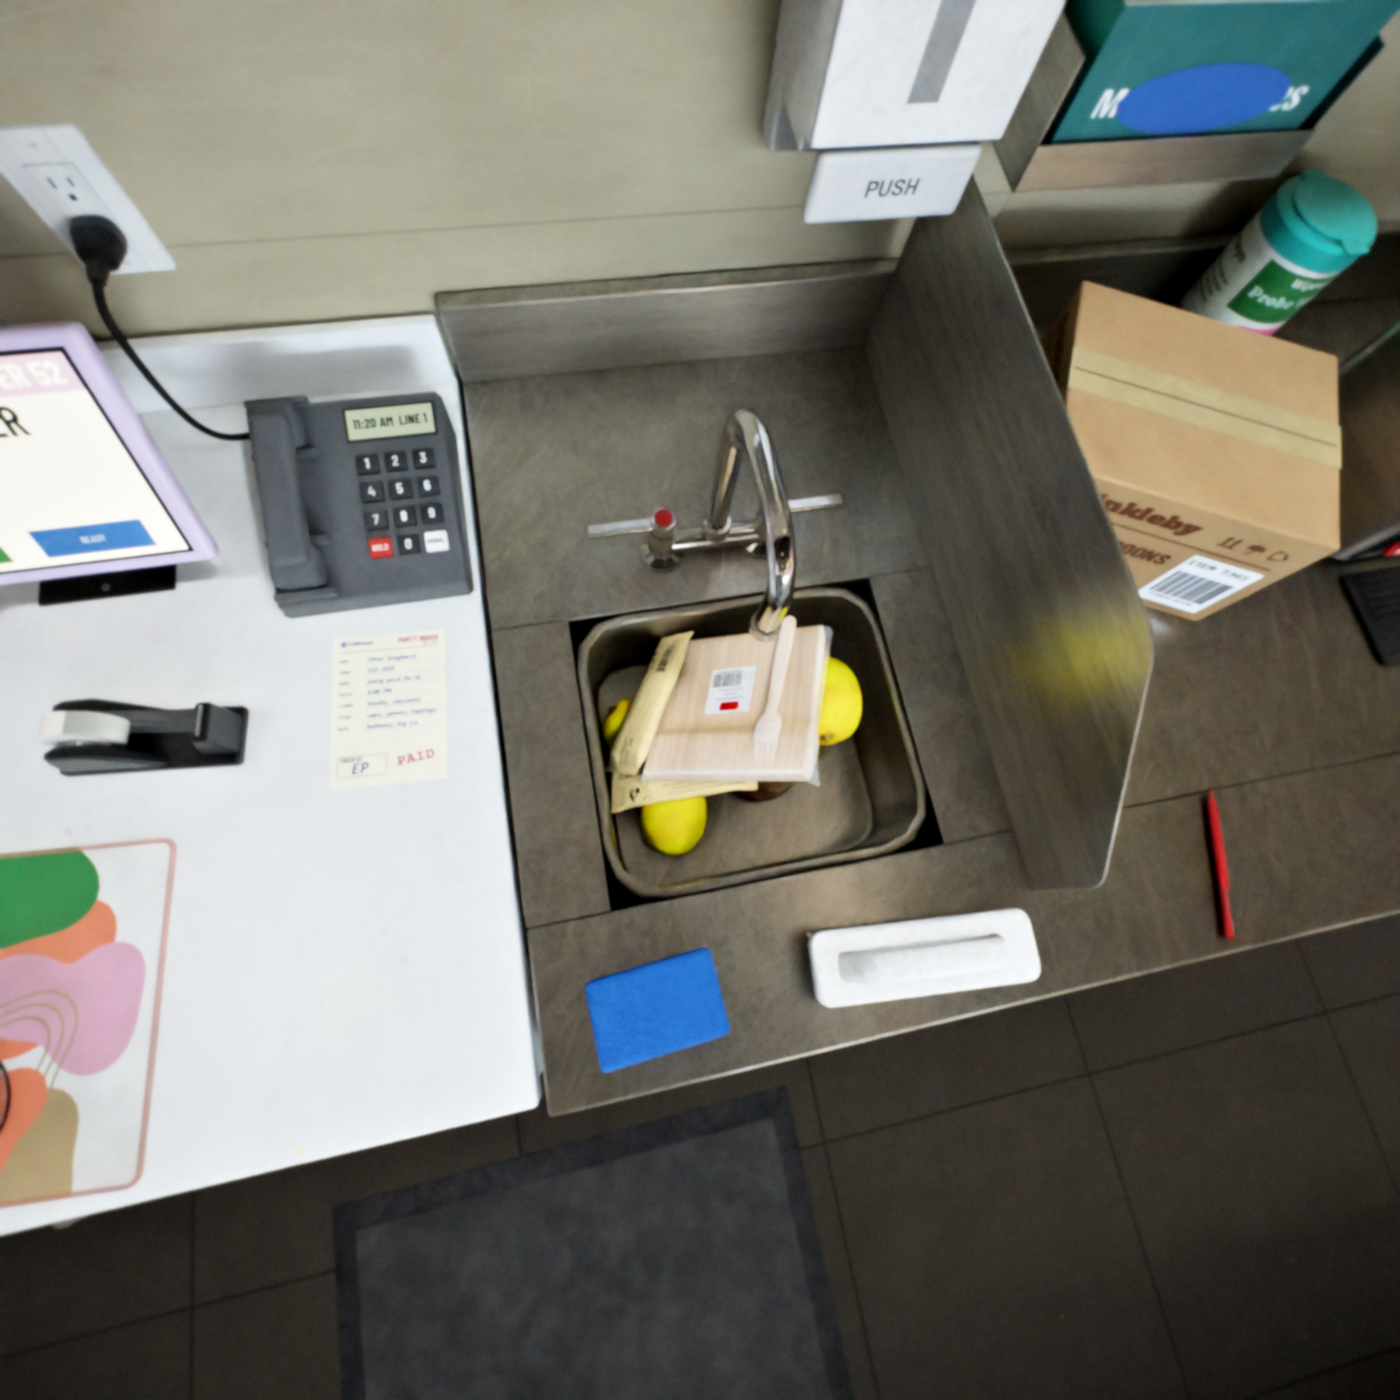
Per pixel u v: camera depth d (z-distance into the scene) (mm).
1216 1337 1329
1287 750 706
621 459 737
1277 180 724
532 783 630
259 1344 1201
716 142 577
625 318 705
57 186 509
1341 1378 1328
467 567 662
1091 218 724
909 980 535
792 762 592
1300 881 667
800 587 714
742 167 601
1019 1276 1330
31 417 491
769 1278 1282
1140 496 595
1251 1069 1478
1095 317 639
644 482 731
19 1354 1169
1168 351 635
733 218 645
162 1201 1247
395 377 721
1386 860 681
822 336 782
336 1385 1194
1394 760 713
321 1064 551
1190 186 710
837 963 567
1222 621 744
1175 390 622
